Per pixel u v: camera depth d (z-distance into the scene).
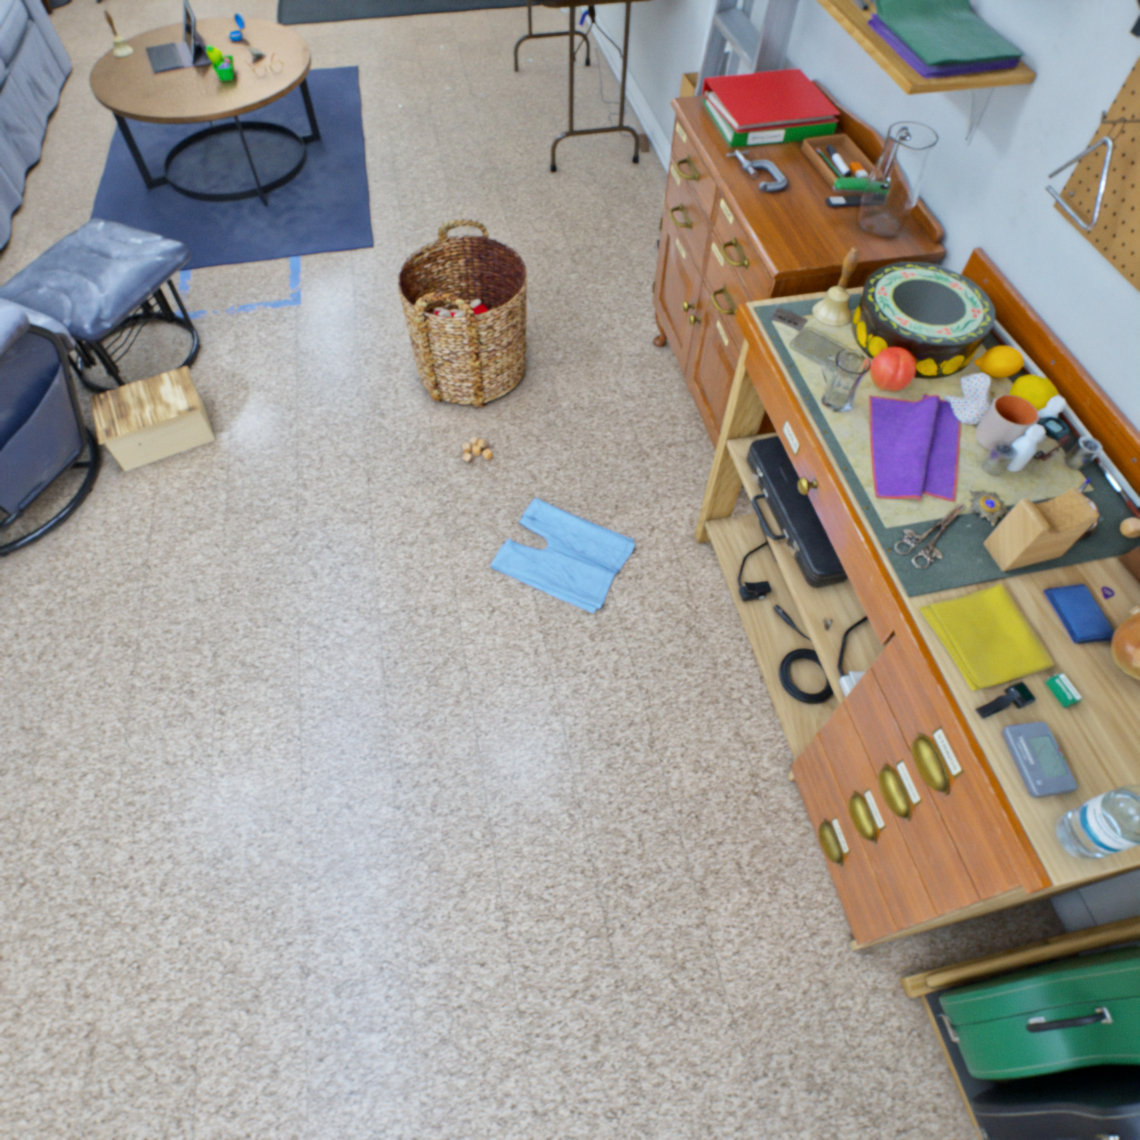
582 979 1.646
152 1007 1.603
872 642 1.600
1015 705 1.104
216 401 2.632
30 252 3.110
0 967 1.641
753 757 1.934
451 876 1.763
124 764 1.902
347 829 1.821
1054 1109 1.236
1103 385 1.390
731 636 2.132
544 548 2.295
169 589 2.197
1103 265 1.349
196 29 3.038
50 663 2.058
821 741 1.628
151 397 2.422
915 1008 1.620
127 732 1.950
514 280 2.568
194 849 1.789
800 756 1.751
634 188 3.424
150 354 2.766
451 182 3.436
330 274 3.044
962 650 1.146
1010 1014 1.329
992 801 1.037
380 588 2.208
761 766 1.921
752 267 1.814
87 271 2.406
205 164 3.495
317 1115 1.502
